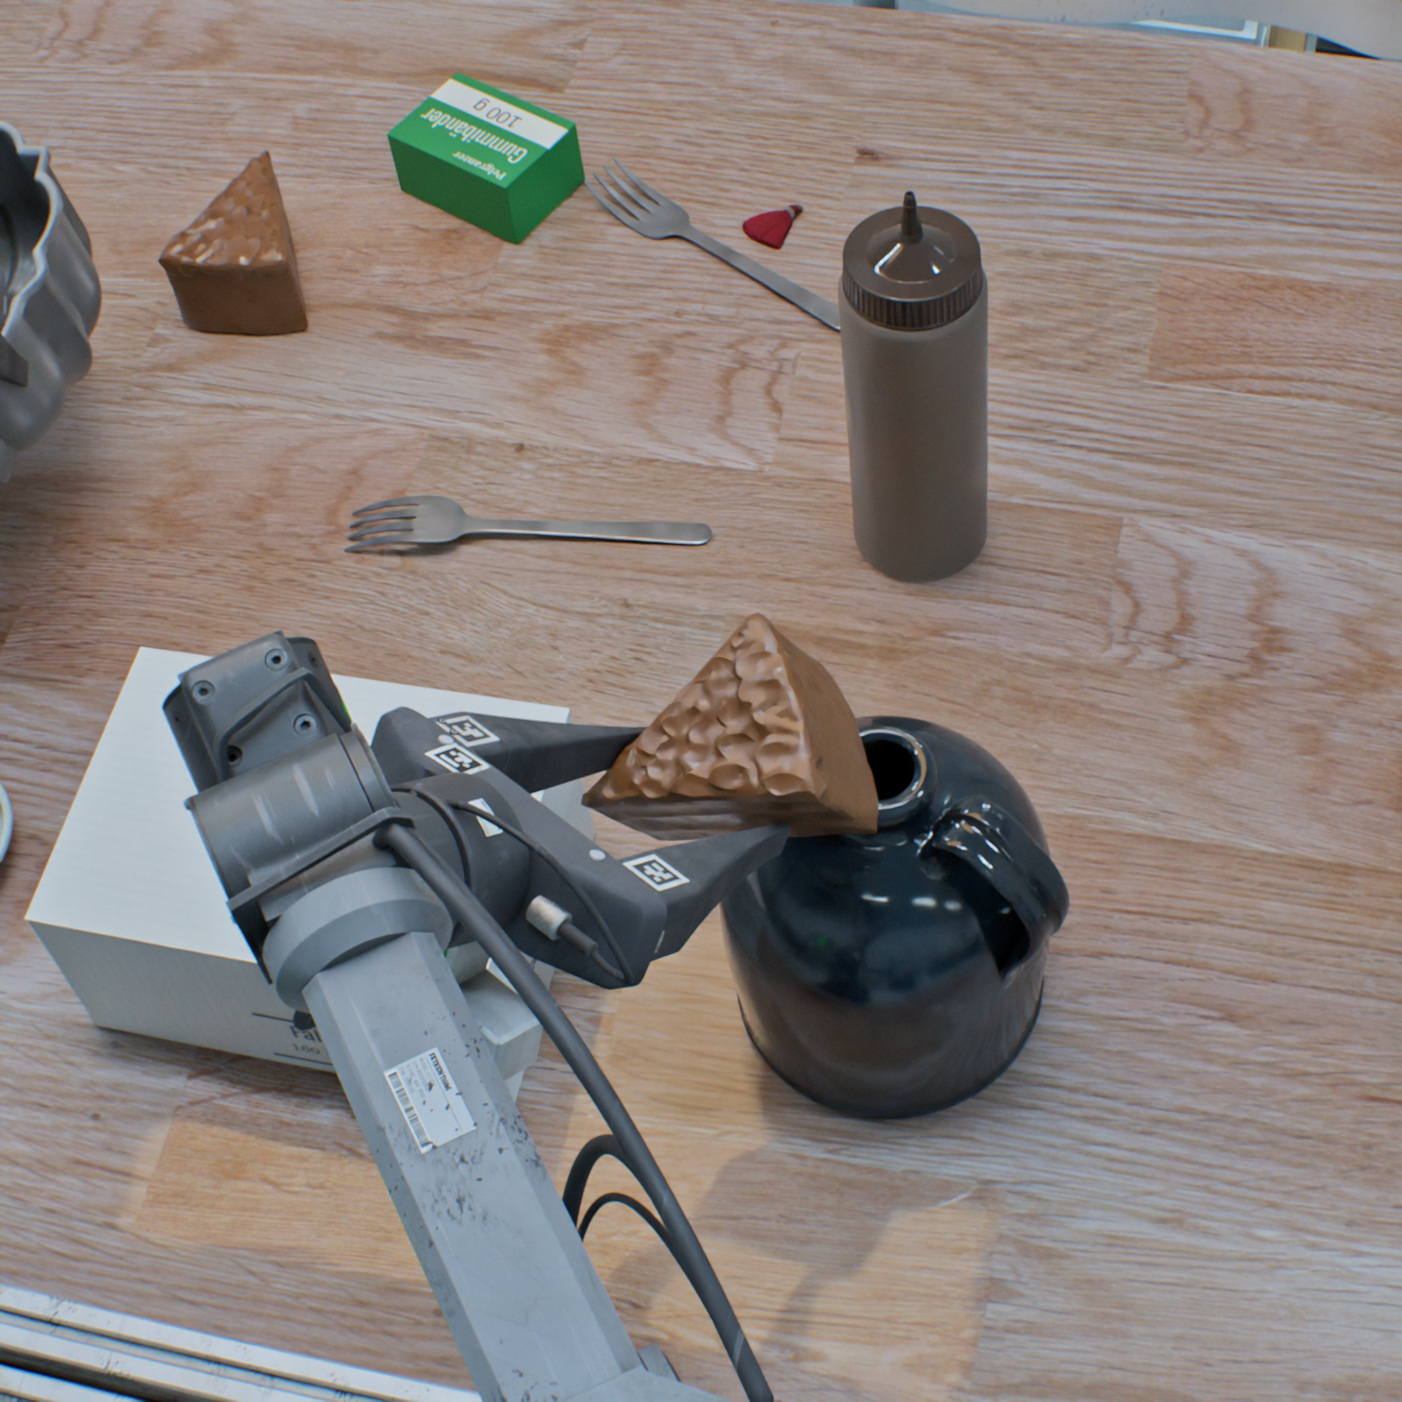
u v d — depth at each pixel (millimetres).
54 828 1249
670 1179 1105
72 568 1350
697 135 1509
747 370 1388
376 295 1453
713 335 1407
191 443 1397
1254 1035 1118
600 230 1467
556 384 1396
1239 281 1396
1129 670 1244
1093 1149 1093
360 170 1520
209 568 1340
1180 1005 1131
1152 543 1290
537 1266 618
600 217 1473
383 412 1396
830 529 1315
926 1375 1039
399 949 677
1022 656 1255
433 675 1283
